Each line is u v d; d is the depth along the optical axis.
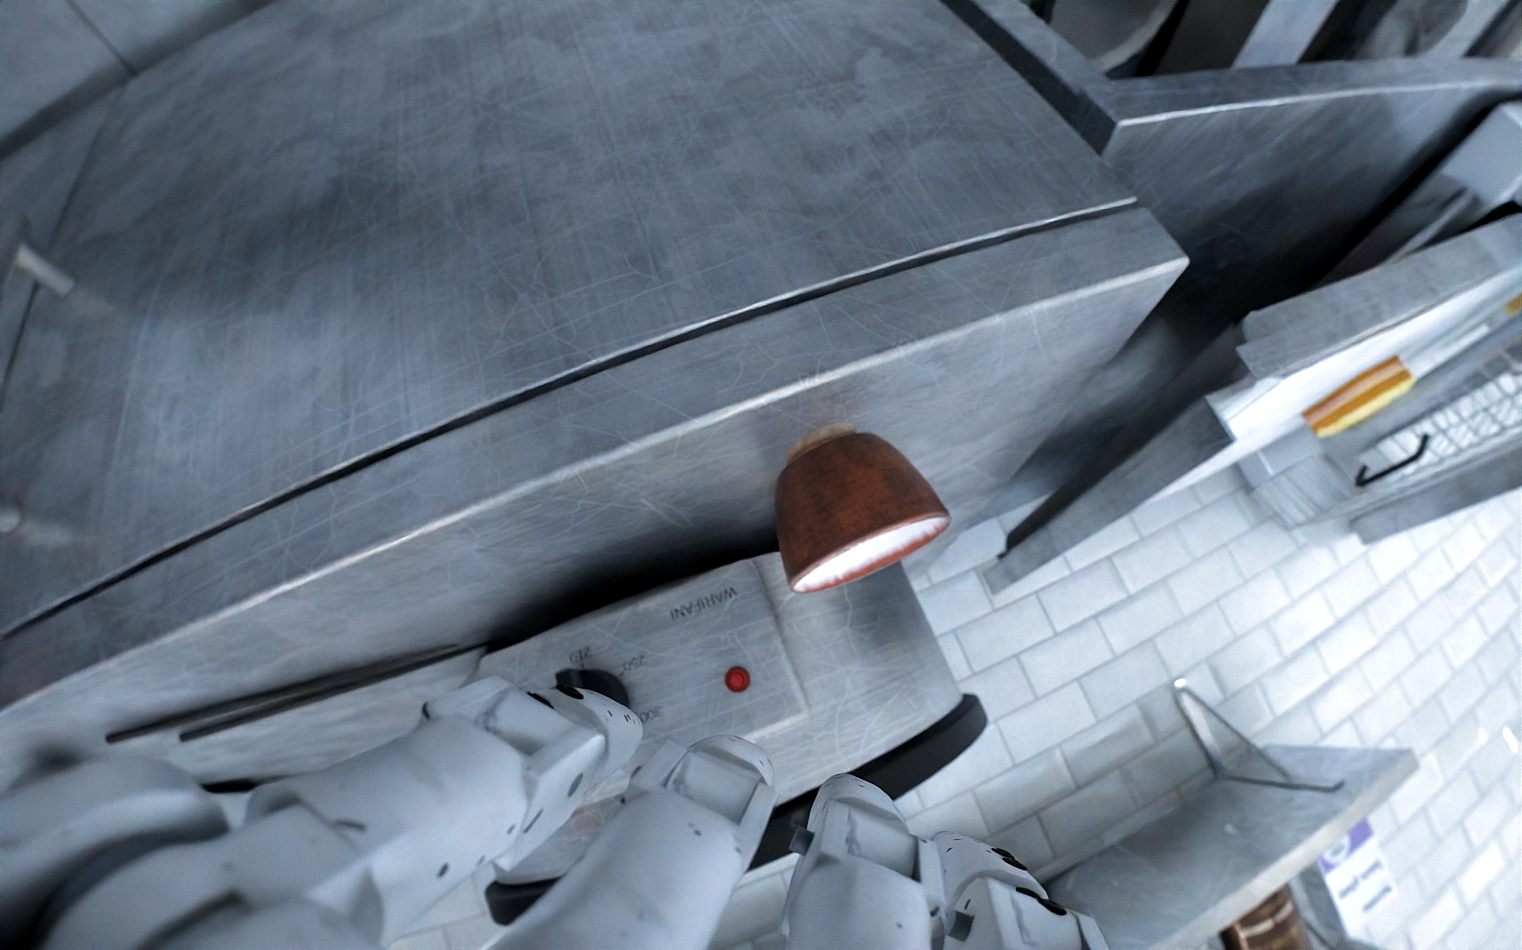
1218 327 0.689
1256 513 0.932
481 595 0.280
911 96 0.287
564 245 0.250
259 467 0.213
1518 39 0.792
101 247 0.276
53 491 0.210
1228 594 0.882
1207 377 0.367
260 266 0.256
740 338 0.229
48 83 0.442
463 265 0.248
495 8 0.340
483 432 0.216
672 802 0.052
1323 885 0.549
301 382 0.227
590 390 0.222
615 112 0.285
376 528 0.202
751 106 0.284
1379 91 0.320
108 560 0.197
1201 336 0.695
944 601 0.890
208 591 0.193
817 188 0.260
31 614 0.187
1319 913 0.562
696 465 0.246
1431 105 0.355
